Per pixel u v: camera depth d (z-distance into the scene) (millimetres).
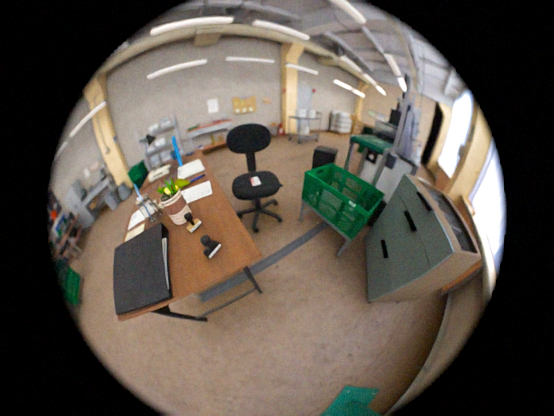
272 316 792
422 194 402
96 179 1283
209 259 354
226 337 653
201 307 797
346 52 2315
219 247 377
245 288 947
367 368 370
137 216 485
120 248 280
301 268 1068
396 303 703
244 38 1455
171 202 374
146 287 235
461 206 698
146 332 481
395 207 652
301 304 852
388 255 634
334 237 1283
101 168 1320
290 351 595
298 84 3437
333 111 4825
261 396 308
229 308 821
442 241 240
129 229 418
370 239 934
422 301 603
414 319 517
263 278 1012
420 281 345
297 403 250
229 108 3016
